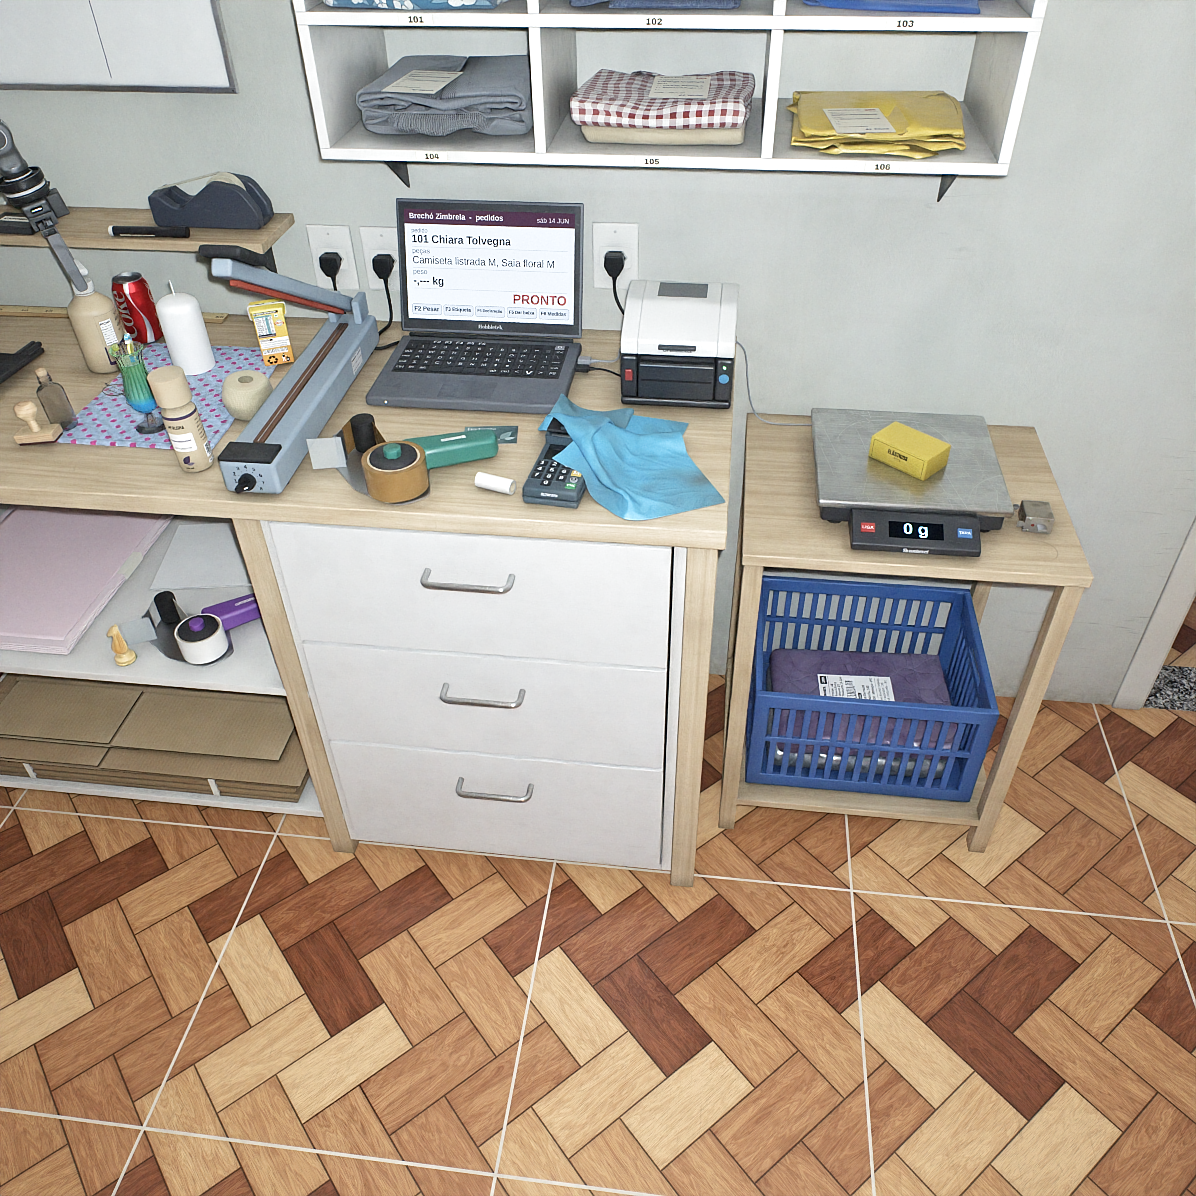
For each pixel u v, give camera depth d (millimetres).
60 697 2115
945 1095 1661
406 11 1310
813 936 1887
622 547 1436
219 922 1929
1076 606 1604
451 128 1410
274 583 1589
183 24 1630
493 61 1542
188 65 1670
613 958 1859
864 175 1658
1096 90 1537
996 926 1897
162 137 1764
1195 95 1525
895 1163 1583
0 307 1990
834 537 1644
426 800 1873
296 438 1506
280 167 1772
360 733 1773
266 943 1893
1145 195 1623
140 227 1727
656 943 1881
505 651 1598
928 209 1679
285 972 1847
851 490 1648
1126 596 2129
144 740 2019
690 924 1910
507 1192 1560
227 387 1606
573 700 1651
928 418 1820
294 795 1967
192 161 1785
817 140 1390
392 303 1911
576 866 2013
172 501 1481
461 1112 1652
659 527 1403
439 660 1630
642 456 1540
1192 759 2200
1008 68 1309
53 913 1950
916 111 1453
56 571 1984
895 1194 1549
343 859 2035
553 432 1546
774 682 2121
